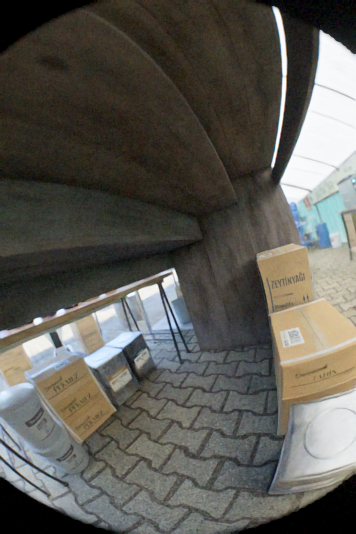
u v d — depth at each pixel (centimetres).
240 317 110.1
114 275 75.9
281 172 66.3
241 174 91.4
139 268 93.4
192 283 123.3
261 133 49.5
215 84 24.9
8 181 18.1
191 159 39.4
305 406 22.3
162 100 17.9
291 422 20.3
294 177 322.8
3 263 19.9
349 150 120.4
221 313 116.3
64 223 29.7
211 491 15.8
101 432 53.7
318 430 13.2
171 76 21.2
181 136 28.8
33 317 38.7
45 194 26.0
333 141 126.8
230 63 17.2
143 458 37.2
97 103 14.5
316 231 309.4
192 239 96.2
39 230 24.3
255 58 14.0
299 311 53.1
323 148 159.4
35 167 20.4
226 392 72.4
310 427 15.4
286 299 64.0
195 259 119.3
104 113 17.0
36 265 31.6
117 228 44.1
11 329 41.1
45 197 26.0
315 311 47.0
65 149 20.7
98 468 27.5
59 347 111.7
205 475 24.6
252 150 63.5
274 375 69.9
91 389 68.3
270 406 50.3
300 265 59.1
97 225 37.9
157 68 11.2
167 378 101.8
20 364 94.3
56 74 6.4
